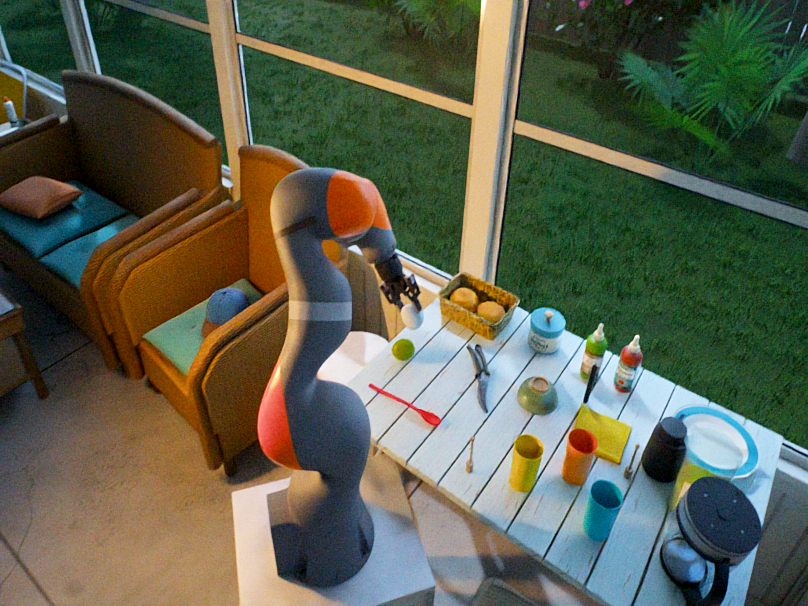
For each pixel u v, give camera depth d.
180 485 2.340
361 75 2.128
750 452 1.531
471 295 1.958
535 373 1.776
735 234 3.960
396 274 1.654
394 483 1.598
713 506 1.182
